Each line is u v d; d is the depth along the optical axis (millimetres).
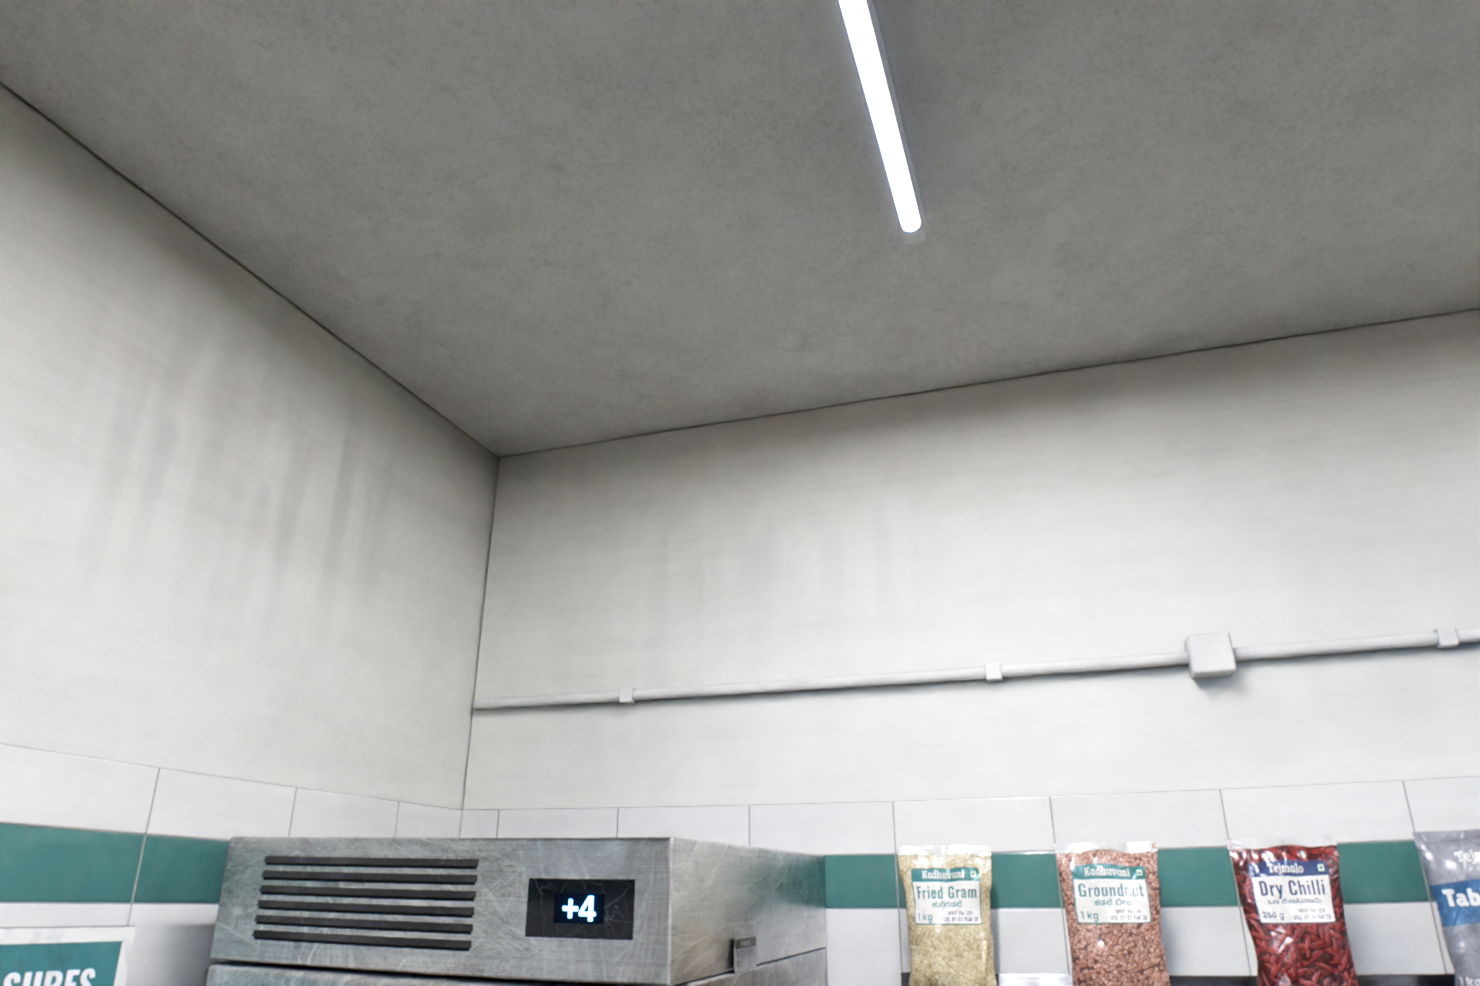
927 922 1620
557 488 2404
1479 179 1475
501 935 1176
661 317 1881
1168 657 1751
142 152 1442
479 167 1484
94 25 1218
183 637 1506
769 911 1470
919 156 1458
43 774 1251
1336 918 1434
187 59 1276
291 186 1521
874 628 1995
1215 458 1890
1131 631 1821
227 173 1490
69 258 1389
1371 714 1631
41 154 1360
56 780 1268
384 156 1459
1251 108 1352
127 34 1234
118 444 1435
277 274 1745
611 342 1968
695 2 1201
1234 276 1735
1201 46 1252
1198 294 1791
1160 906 1627
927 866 1666
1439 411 1778
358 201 1557
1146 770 1721
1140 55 1269
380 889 1255
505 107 1367
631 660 2154
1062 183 1510
